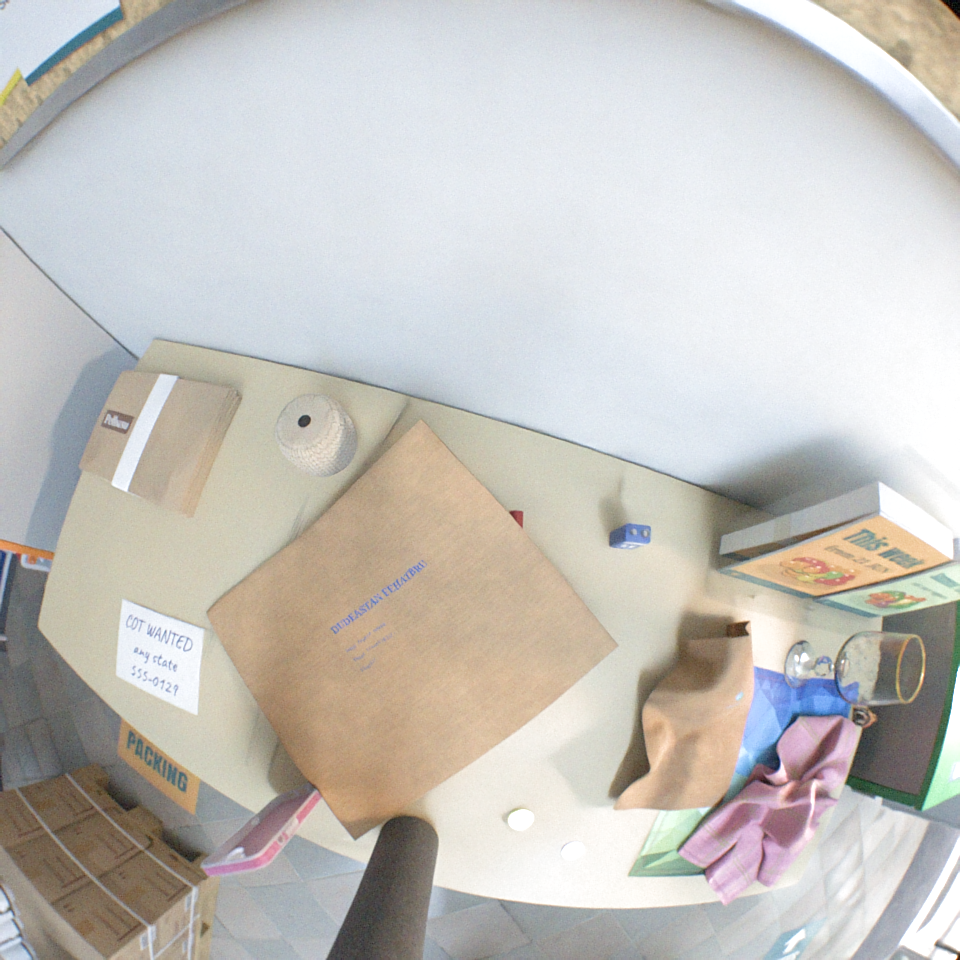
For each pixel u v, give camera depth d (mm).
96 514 375
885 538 175
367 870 198
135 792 899
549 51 84
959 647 186
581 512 379
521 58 90
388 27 81
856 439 208
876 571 218
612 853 268
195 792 940
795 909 636
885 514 158
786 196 100
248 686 319
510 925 805
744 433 275
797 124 67
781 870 208
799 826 209
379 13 74
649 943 715
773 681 317
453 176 159
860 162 62
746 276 151
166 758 973
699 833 261
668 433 323
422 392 412
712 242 143
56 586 342
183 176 170
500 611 339
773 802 236
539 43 81
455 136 136
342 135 142
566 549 368
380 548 355
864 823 751
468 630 340
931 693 205
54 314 359
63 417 448
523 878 262
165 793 920
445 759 304
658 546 368
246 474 391
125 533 369
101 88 77
